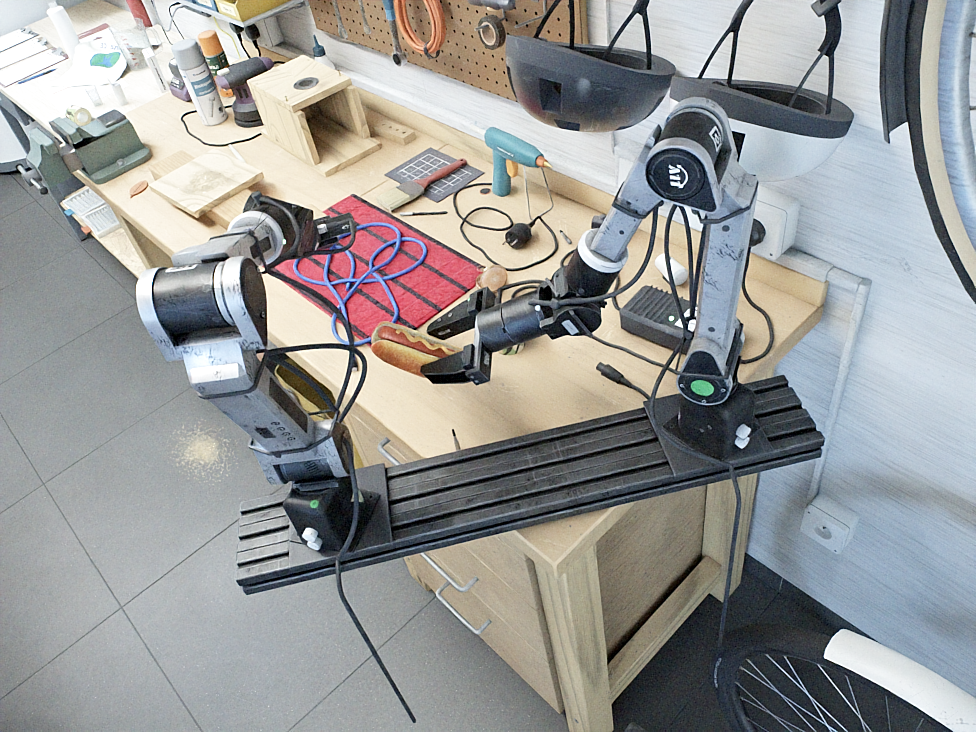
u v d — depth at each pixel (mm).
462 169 1637
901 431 1259
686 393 924
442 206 1554
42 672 1938
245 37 2113
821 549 1608
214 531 2179
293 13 1942
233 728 1777
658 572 1624
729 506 1562
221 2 1804
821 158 916
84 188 3284
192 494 2284
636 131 1308
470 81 1526
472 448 1054
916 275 1073
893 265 1091
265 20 2005
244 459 2352
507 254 1415
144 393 2622
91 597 2079
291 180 1706
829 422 1342
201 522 2207
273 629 1942
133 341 2828
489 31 1399
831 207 1112
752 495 1589
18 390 2725
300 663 1869
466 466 1033
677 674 1729
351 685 1813
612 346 1206
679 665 1742
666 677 1728
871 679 1010
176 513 2242
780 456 994
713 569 1721
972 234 632
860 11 920
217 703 1825
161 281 667
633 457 1008
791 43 1011
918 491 1307
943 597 1411
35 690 1905
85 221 3045
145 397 2608
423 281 1386
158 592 2063
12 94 2414
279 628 1941
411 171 1659
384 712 1759
